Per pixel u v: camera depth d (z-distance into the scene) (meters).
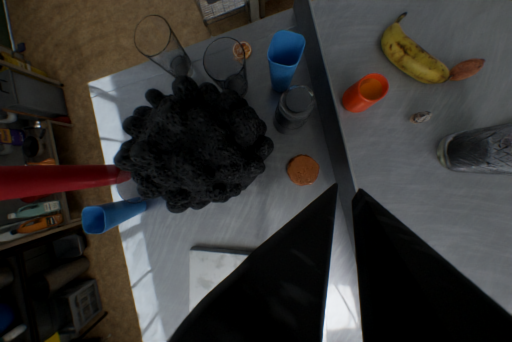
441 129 0.279
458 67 0.260
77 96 1.463
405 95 0.286
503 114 0.265
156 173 0.138
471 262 0.274
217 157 0.147
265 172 0.324
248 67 0.327
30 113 1.322
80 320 1.288
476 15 0.270
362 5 0.295
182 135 0.143
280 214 0.321
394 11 0.287
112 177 0.284
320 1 0.306
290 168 0.294
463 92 0.273
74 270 1.339
